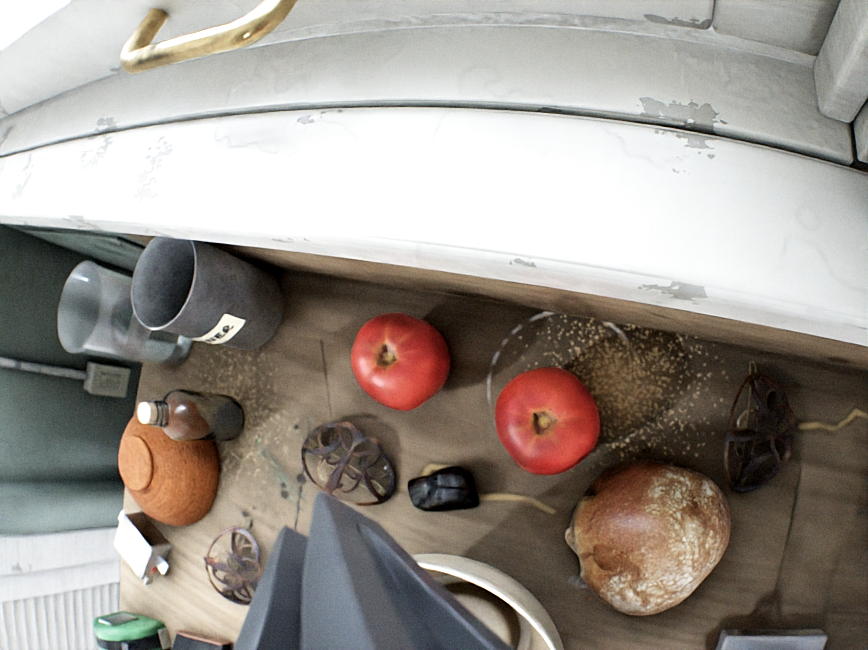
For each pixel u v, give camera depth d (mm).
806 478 285
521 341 359
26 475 809
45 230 643
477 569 257
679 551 250
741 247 122
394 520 362
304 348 406
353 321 397
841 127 117
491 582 240
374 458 374
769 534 286
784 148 125
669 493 267
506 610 318
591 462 331
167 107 198
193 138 187
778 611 271
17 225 675
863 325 110
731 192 125
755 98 126
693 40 137
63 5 152
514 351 359
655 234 129
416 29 163
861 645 240
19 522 728
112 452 1065
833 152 117
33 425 831
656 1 126
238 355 425
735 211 124
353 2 158
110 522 987
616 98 139
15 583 695
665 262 128
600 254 133
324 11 165
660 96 135
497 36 154
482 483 349
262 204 168
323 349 401
